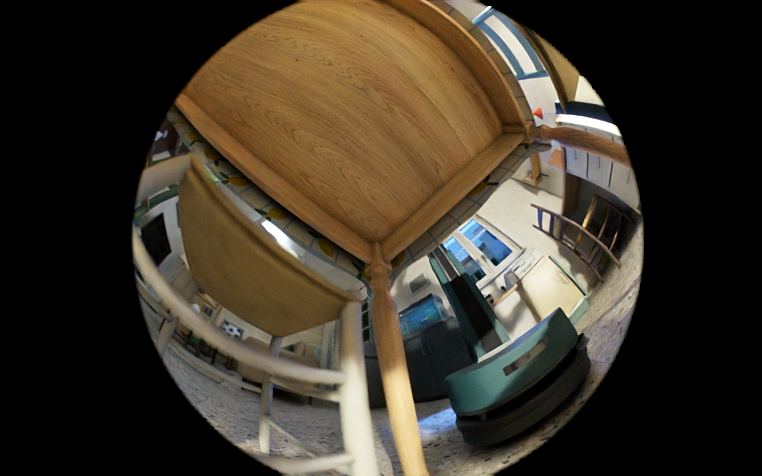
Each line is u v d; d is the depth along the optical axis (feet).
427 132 1.073
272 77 0.427
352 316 0.667
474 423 0.309
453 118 0.988
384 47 0.475
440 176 1.345
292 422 0.654
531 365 0.397
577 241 1.413
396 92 0.817
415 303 5.160
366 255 1.415
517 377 0.402
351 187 1.295
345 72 0.625
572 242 2.068
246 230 0.422
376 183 1.312
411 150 1.167
